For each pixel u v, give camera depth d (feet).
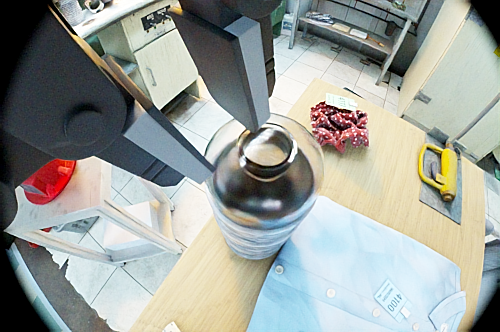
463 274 0.849
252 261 0.897
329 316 0.736
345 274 0.833
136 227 1.984
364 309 0.757
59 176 1.446
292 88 5.981
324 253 0.866
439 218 1.030
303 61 6.804
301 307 0.745
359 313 0.747
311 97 1.459
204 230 0.955
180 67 4.107
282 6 6.318
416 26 5.087
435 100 4.144
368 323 0.727
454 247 0.936
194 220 3.900
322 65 6.770
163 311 0.753
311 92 1.488
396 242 0.893
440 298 0.768
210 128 5.046
